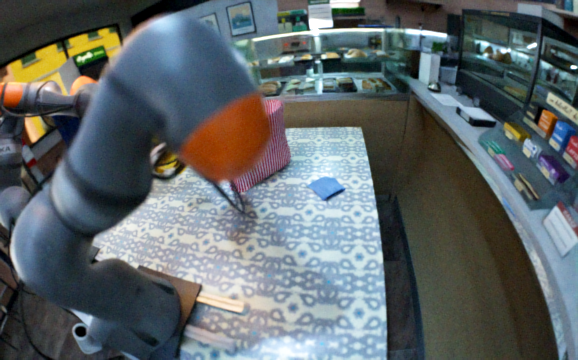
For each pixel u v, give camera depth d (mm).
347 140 1121
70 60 1657
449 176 956
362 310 475
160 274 590
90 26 2078
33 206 214
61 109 444
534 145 344
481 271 616
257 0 2647
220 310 524
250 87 207
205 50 172
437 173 1112
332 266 593
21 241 170
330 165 969
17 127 393
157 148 647
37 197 228
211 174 227
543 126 337
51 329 921
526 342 253
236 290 571
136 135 208
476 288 623
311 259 622
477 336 512
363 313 469
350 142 1101
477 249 670
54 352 762
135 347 356
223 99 186
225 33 3060
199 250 698
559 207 226
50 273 196
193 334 445
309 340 439
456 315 691
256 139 222
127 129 192
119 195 215
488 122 610
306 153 1074
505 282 448
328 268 590
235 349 436
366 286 525
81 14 1819
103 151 184
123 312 342
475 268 663
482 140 534
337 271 577
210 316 511
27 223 188
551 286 185
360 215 723
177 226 800
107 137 181
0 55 774
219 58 180
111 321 327
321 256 625
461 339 593
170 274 628
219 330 478
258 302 536
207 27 176
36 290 176
